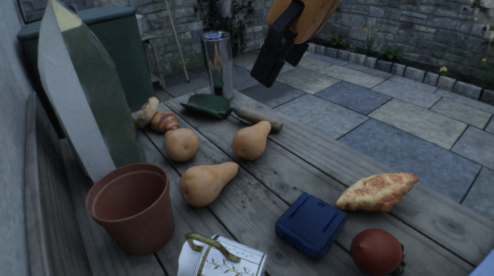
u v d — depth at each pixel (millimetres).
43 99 835
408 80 2907
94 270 338
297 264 337
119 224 298
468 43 2639
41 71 347
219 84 720
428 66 3027
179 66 3518
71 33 330
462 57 2752
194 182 391
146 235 332
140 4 2889
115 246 371
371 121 2215
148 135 626
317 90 2797
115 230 311
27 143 366
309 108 2470
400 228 369
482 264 287
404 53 3285
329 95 2677
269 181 471
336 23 3915
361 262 284
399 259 283
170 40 3294
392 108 2384
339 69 3285
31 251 209
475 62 2656
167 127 602
